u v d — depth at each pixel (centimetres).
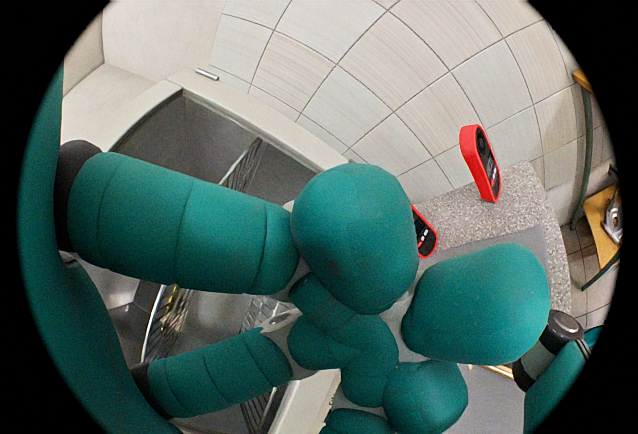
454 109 29.7
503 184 15.0
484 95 21.6
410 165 51.6
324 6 17.7
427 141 41.6
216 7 15.6
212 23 20.6
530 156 23.6
